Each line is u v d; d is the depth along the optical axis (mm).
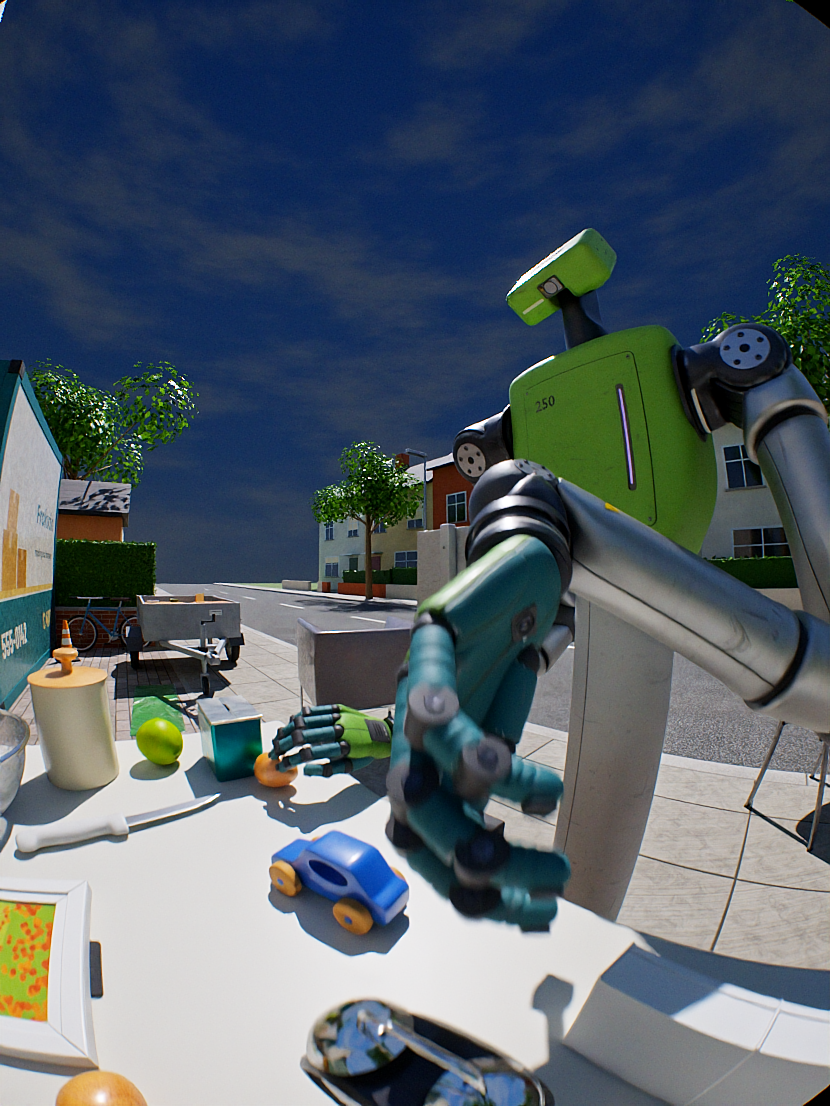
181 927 185
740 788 1164
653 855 945
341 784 459
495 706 161
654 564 209
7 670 1879
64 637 3300
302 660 2291
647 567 210
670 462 363
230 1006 123
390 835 100
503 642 166
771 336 251
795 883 516
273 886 257
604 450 420
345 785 457
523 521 198
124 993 104
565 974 152
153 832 299
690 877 774
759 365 262
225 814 361
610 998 88
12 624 2099
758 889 585
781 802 943
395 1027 56
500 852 76
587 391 435
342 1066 51
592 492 435
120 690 2695
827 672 147
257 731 470
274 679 3531
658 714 427
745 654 180
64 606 3971
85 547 4195
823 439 211
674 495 361
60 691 335
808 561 214
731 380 293
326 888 238
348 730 444
